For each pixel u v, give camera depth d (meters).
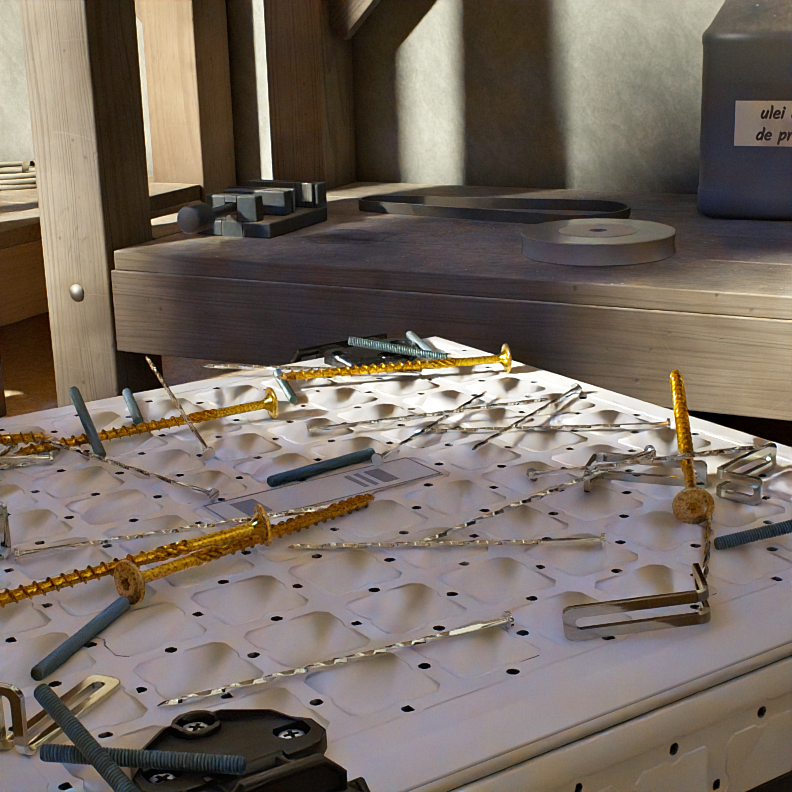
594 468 0.743
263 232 1.459
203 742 0.509
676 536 0.698
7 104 2.108
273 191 1.492
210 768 0.483
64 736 0.528
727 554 0.675
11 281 1.577
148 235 1.478
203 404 0.945
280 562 0.683
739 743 0.594
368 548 0.693
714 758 0.588
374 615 0.621
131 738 0.525
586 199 1.572
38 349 1.878
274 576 0.667
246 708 0.545
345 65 1.811
